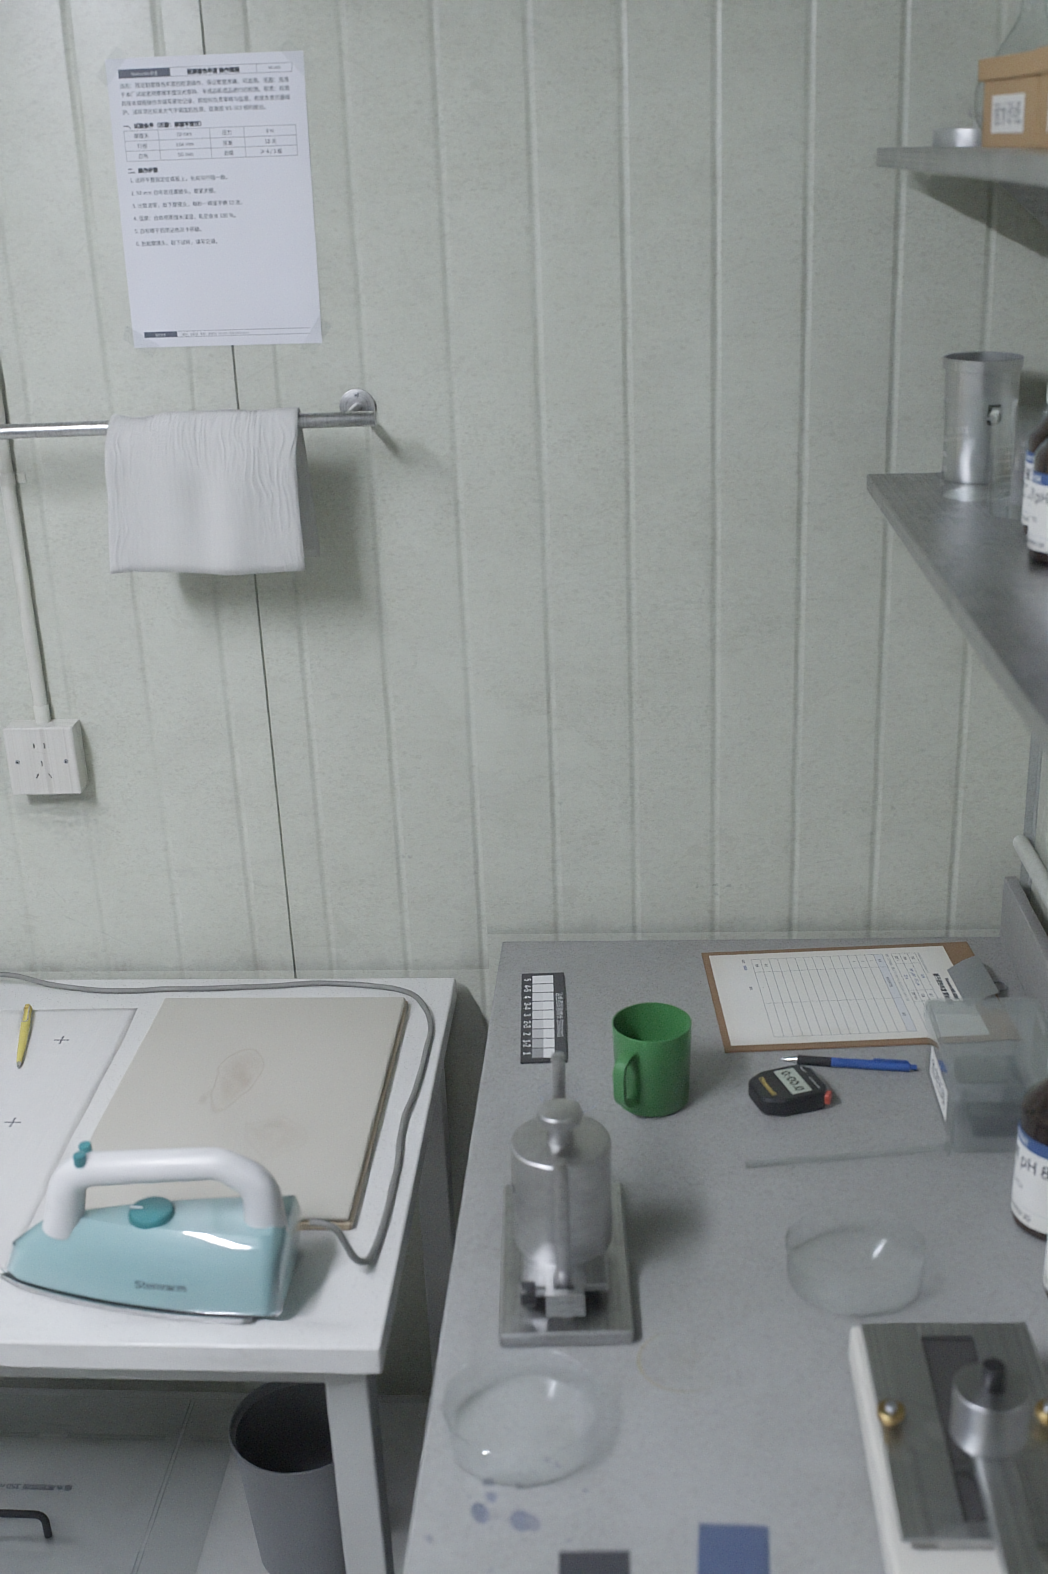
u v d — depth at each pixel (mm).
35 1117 1776
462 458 1827
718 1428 1243
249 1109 1751
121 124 1715
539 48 1665
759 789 1952
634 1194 1527
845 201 1703
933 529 1503
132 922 2067
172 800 2002
